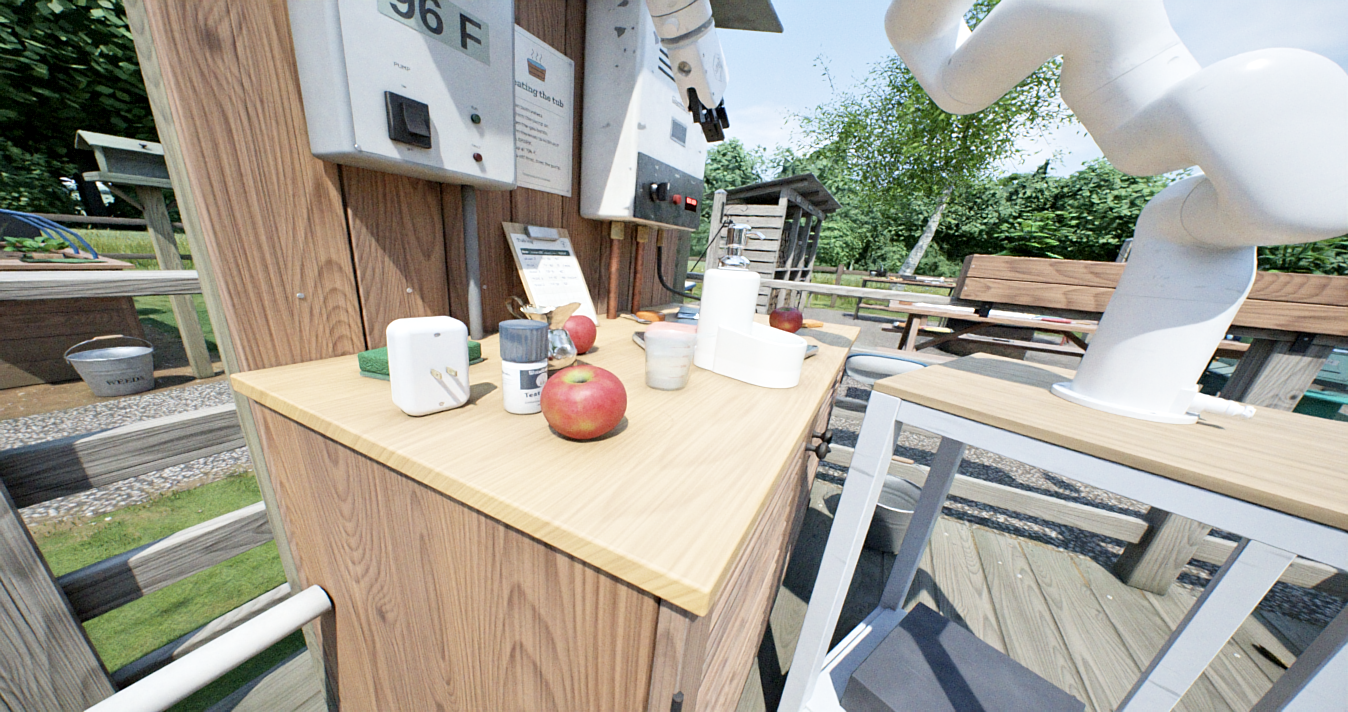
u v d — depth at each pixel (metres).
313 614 0.481
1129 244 5.833
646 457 0.316
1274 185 0.339
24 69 17.348
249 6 0.371
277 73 0.399
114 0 17.571
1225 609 0.570
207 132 0.369
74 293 0.475
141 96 20.620
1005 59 0.425
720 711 0.522
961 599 1.162
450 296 0.624
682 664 0.247
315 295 0.472
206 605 0.968
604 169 0.757
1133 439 0.396
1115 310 0.479
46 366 2.098
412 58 0.430
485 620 0.334
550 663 0.305
